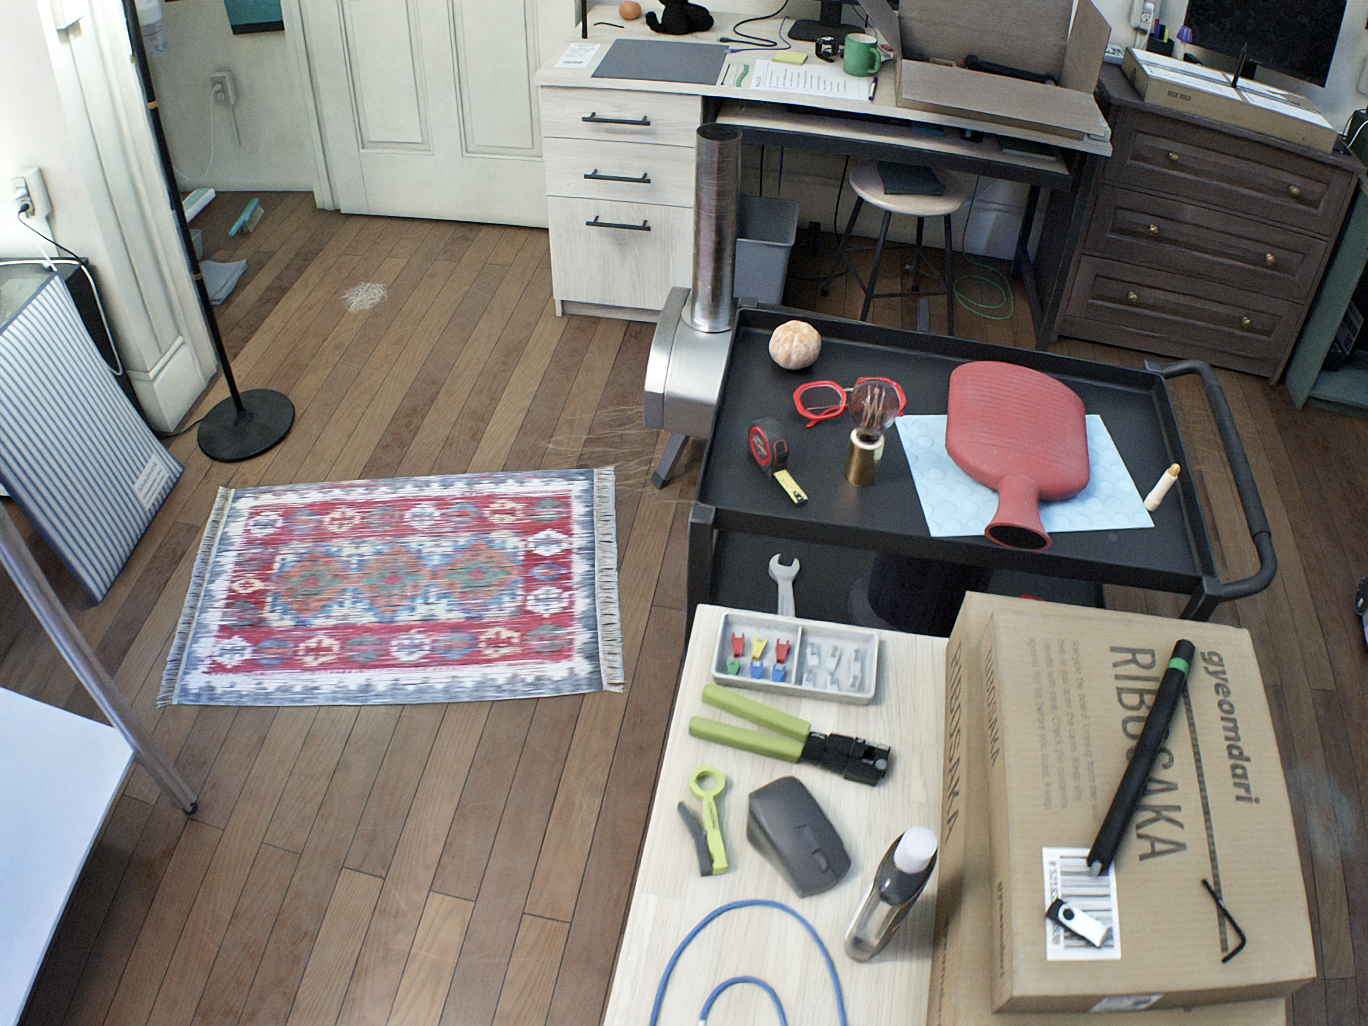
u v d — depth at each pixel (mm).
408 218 3166
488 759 1764
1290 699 1808
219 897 1532
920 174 2424
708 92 2148
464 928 1526
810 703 991
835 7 2413
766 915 829
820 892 839
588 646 1945
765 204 2667
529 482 2270
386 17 2637
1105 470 1161
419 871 1598
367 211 3168
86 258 2016
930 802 906
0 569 2057
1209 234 2322
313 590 2035
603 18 2520
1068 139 2026
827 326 1328
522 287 2847
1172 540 1079
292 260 3000
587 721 1826
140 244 2148
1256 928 635
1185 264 2402
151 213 2136
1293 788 1653
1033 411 1168
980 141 2211
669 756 948
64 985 1366
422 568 2084
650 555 2118
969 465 1115
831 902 836
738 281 2596
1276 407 2519
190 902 1519
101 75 1834
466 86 2774
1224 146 2127
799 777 930
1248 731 770
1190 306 2490
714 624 1063
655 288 2589
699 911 833
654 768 1756
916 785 920
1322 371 2534
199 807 1658
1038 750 772
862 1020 754
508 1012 1423
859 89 2150
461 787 1720
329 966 1460
